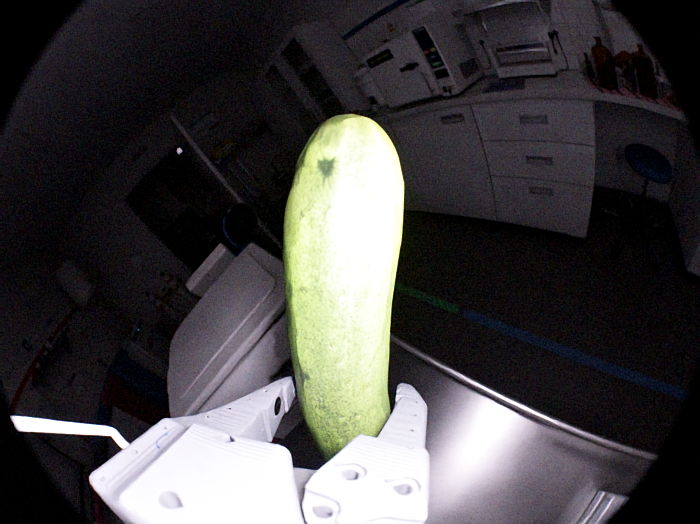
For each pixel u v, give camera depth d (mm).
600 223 798
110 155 1568
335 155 67
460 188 1268
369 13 1027
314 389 73
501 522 68
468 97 759
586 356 540
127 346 1435
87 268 1729
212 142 2579
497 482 107
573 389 502
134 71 843
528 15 425
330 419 70
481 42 785
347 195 65
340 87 1498
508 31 613
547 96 482
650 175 275
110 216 1886
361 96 1631
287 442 249
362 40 1294
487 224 1387
